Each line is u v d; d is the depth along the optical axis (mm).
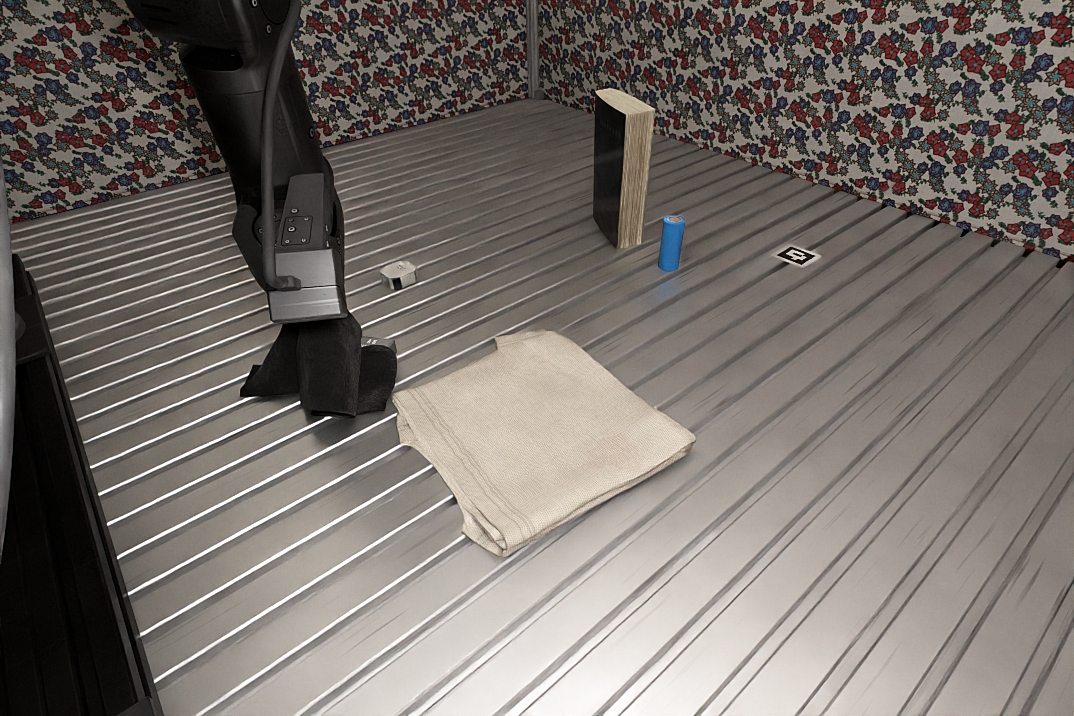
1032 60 689
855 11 808
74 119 875
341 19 1043
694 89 1052
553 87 1329
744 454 499
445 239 820
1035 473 477
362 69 1108
